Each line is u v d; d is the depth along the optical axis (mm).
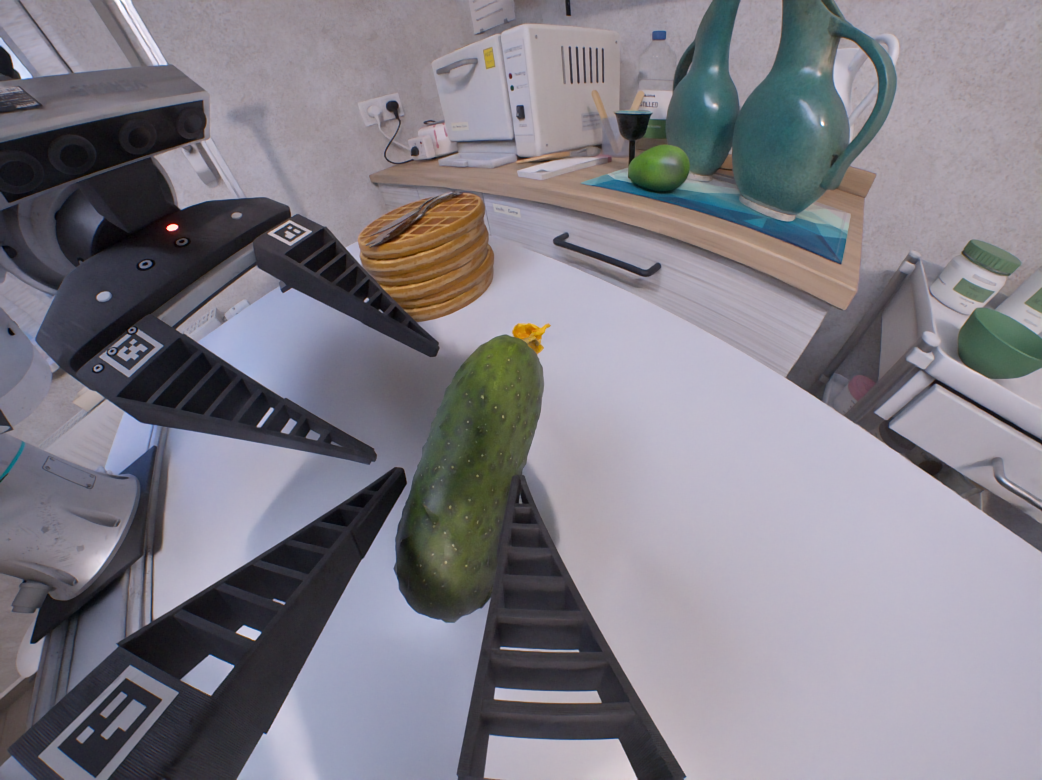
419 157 822
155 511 249
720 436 245
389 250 318
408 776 120
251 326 488
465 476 119
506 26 673
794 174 262
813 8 164
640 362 308
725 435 245
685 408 268
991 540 136
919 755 83
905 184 354
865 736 98
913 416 277
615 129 637
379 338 387
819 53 185
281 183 722
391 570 208
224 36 417
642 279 461
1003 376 199
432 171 697
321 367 368
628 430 262
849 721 105
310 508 245
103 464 567
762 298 331
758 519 197
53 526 151
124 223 77
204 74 437
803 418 242
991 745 72
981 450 220
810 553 173
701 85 322
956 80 222
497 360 142
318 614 68
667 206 368
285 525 235
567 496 233
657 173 361
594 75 507
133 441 336
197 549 221
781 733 112
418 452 272
